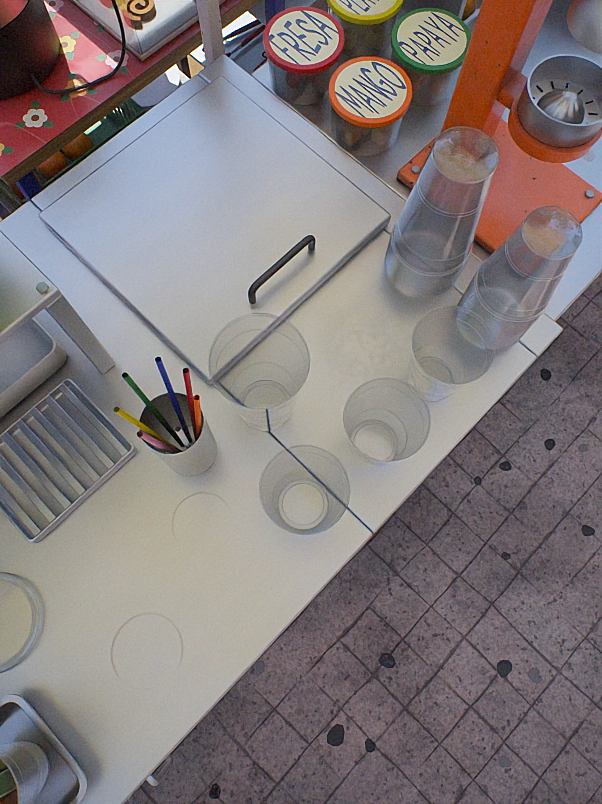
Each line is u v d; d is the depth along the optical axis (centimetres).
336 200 84.6
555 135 72.4
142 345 80.0
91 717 66.8
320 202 84.5
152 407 63.4
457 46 91.0
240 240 82.5
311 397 78.2
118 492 74.2
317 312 81.9
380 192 87.7
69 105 98.7
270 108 91.9
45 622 69.7
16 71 94.9
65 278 82.8
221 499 74.2
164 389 78.3
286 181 85.4
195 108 88.9
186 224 83.1
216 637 69.5
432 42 91.2
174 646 69.1
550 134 72.6
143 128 90.4
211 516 73.5
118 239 82.2
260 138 87.5
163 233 82.6
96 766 65.4
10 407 76.3
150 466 75.2
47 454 73.7
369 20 92.5
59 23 103.8
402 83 88.8
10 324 58.5
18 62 93.9
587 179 93.7
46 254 83.9
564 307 87.1
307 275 81.0
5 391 73.2
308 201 84.5
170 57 103.3
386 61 90.0
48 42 97.0
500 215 89.4
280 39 90.9
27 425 76.3
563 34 102.3
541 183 91.2
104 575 71.3
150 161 86.1
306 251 82.1
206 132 87.7
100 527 72.9
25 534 70.9
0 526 72.8
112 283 80.2
